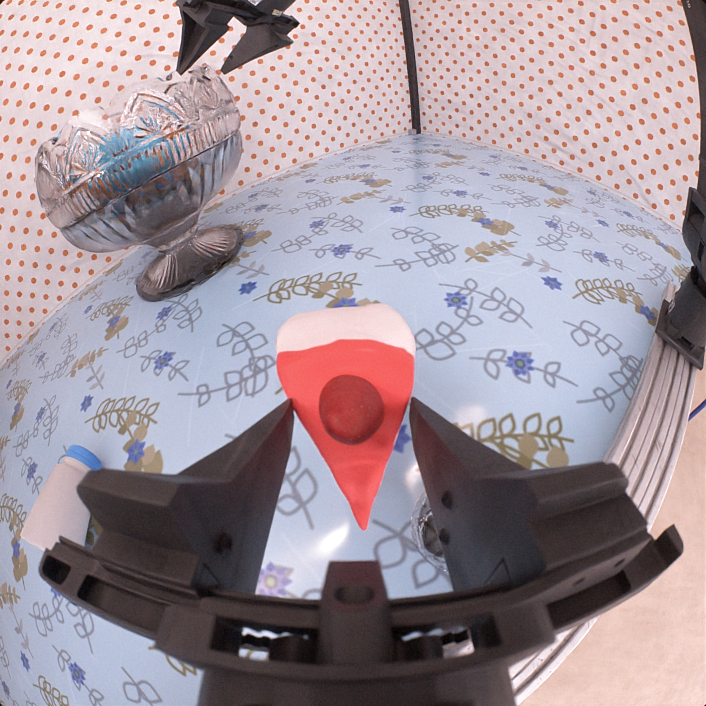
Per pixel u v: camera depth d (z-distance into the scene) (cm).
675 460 13.6
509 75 45.8
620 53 22.3
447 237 37.2
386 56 56.9
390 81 63.1
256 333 30.5
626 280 28.6
